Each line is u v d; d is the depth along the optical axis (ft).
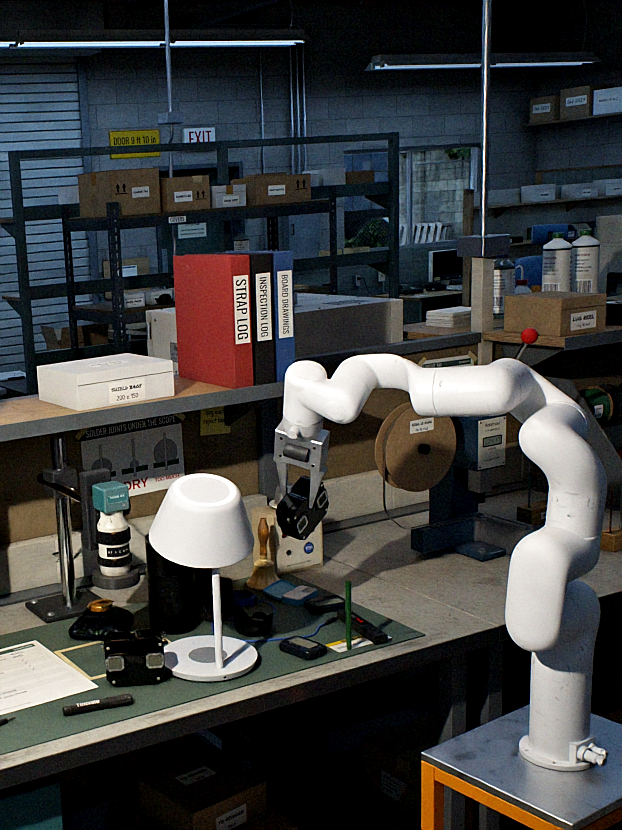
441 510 8.912
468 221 24.925
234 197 16.730
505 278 10.783
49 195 29.990
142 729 6.119
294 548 8.405
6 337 30.255
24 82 29.121
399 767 9.131
